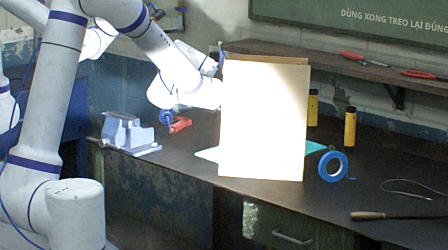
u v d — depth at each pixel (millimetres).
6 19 4248
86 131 4132
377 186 2653
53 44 2419
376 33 2980
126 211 4195
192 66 2750
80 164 4171
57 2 2436
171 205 3950
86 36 2921
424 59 2882
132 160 4082
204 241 3843
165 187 3954
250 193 2592
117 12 2390
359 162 2872
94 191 2301
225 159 2714
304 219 2474
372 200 2539
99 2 2371
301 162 2684
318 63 2987
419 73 2820
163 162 2858
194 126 3259
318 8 3133
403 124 2995
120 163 4151
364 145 3051
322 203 2516
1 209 2401
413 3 2850
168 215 3980
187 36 3657
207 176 2732
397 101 2950
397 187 2644
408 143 2970
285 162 2690
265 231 2592
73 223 2275
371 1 2966
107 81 4095
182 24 3629
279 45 3271
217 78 2976
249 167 2709
